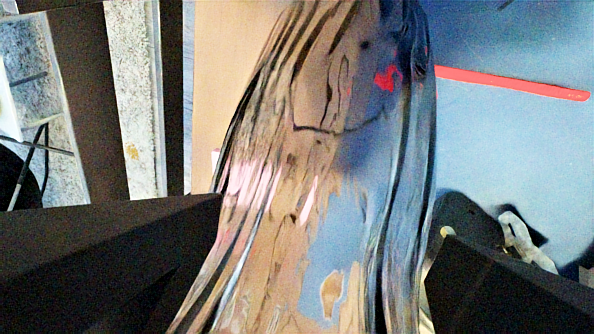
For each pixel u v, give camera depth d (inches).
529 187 11.16
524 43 9.46
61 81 17.09
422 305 10.59
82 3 15.62
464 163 11.83
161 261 2.05
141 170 70.41
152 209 2.05
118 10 52.27
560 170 10.49
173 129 23.91
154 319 2.19
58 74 16.89
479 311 1.98
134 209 1.99
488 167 11.50
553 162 10.48
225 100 15.87
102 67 18.13
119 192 23.44
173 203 2.26
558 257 11.76
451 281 2.29
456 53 10.38
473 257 2.11
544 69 9.52
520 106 10.21
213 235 2.87
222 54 14.71
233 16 13.57
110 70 18.52
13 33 69.94
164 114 22.69
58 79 17.12
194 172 19.61
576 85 9.34
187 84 52.93
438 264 2.48
